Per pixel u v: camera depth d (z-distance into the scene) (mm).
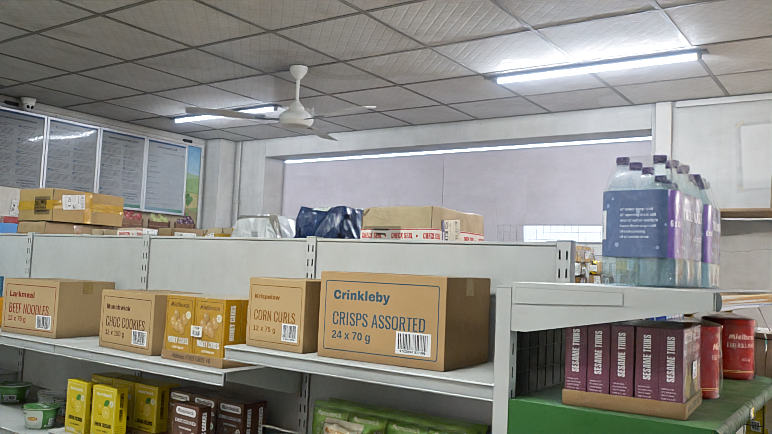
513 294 1555
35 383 3419
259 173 7105
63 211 3693
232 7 3456
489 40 3778
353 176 6786
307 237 2510
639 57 3957
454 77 4530
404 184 6446
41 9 3602
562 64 4142
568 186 5565
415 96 5077
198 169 7191
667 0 3132
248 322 2197
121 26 3815
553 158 5655
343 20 3573
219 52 4212
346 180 6830
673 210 1658
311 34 3813
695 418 1410
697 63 4019
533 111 5386
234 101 5490
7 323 2979
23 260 3572
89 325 2955
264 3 3384
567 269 1964
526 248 2046
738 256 4587
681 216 1690
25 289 2938
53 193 3652
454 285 1860
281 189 7271
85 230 3835
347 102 5360
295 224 2922
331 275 2014
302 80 4773
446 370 1820
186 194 7065
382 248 2332
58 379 3313
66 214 3706
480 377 1745
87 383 2600
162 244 2968
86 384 2596
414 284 1872
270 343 2130
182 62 4461
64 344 2660
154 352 2454
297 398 2483
